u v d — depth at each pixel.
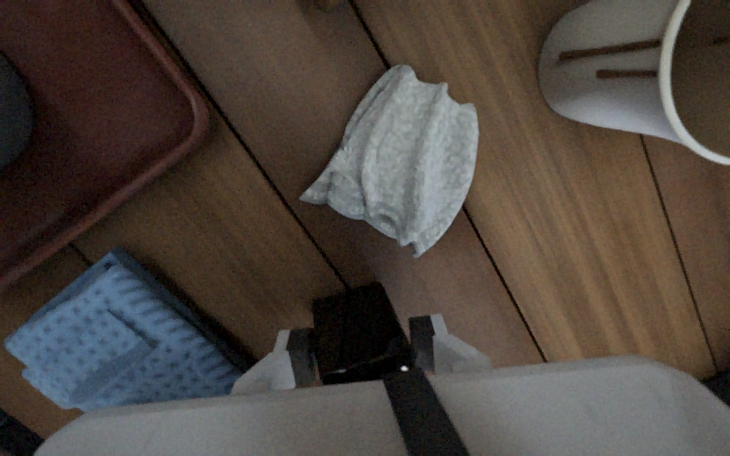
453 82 0.183
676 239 0.231
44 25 0.148
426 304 0.218
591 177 0.209
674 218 0.226
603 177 0.210
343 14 0.167
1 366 0.192
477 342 0.231
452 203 0.176
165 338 0.168
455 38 0.177
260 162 0.181
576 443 0.104
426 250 0.207
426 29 0.174
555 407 0.114
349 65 0.174
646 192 0.217
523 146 0.198
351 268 0.204
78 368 0.163
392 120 0.158
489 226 0.208
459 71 0.181
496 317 0.228
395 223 0.177
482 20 0.176
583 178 0.208
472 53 0.180
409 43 0.174
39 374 0.163
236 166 0.179
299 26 0.166
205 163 0.177
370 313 0.183
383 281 0.209
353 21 0.168
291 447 0.113
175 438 0.120
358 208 0.186
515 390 0.122
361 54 0.173
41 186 0.165
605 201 0.215
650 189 0.217
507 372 0.129
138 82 0.158
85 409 0.174
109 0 0.135
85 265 0.183
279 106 0.175
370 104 0.166
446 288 0.216
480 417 0.114
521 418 0.113
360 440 0.112
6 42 0.148
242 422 0.123
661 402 0.111
